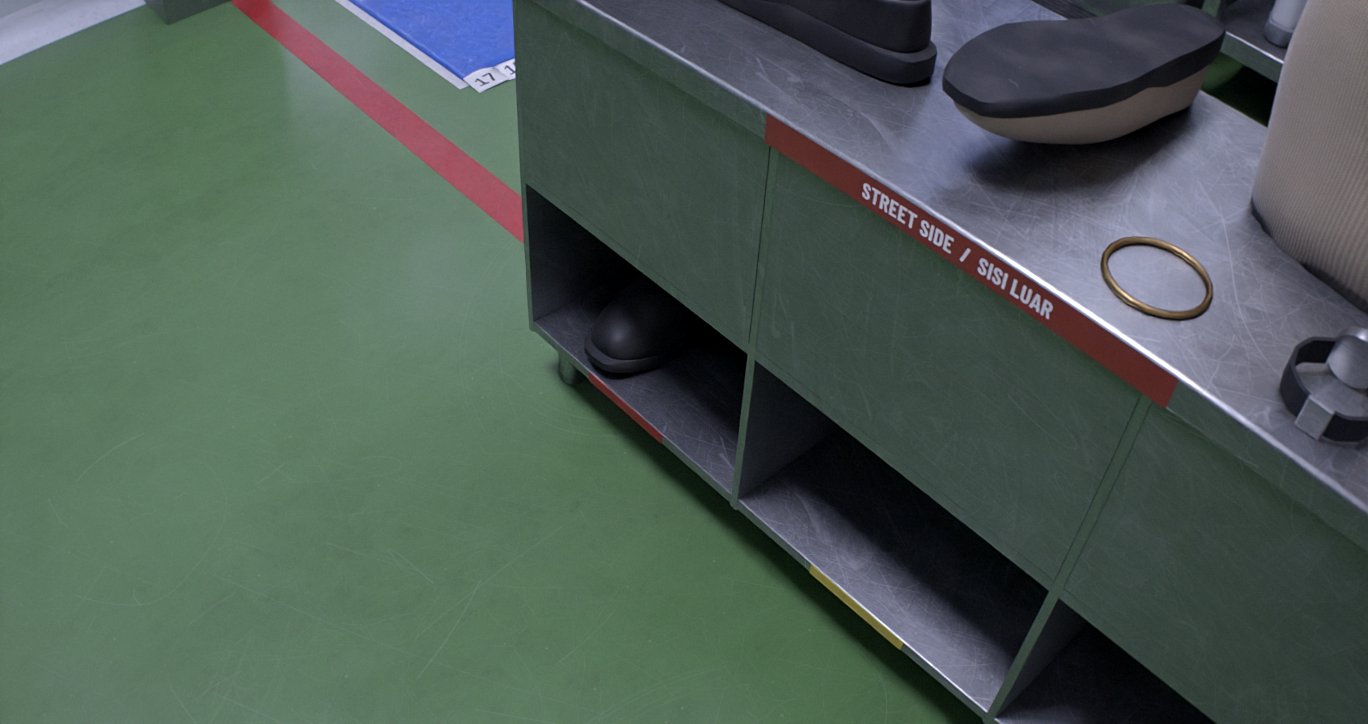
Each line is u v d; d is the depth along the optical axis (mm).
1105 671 853
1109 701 834
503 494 1064
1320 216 601
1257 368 565
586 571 1006
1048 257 623
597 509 1055
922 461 761
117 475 1056
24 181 1400
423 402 1143
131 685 894
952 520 962
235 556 998
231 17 1715
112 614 943
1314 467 515
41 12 1676
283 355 1183
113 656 912
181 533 1012
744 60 760
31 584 957
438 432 1115
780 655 949
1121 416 607
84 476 1053
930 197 658
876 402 771
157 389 1141
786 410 943
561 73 885
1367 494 503
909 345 720
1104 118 653
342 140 1467
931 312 691
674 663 942
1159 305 598
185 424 1108
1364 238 580
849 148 690
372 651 937
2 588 951
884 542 944
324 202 1371
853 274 731
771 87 737
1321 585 539
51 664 900
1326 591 538
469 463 1089
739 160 767
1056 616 749
